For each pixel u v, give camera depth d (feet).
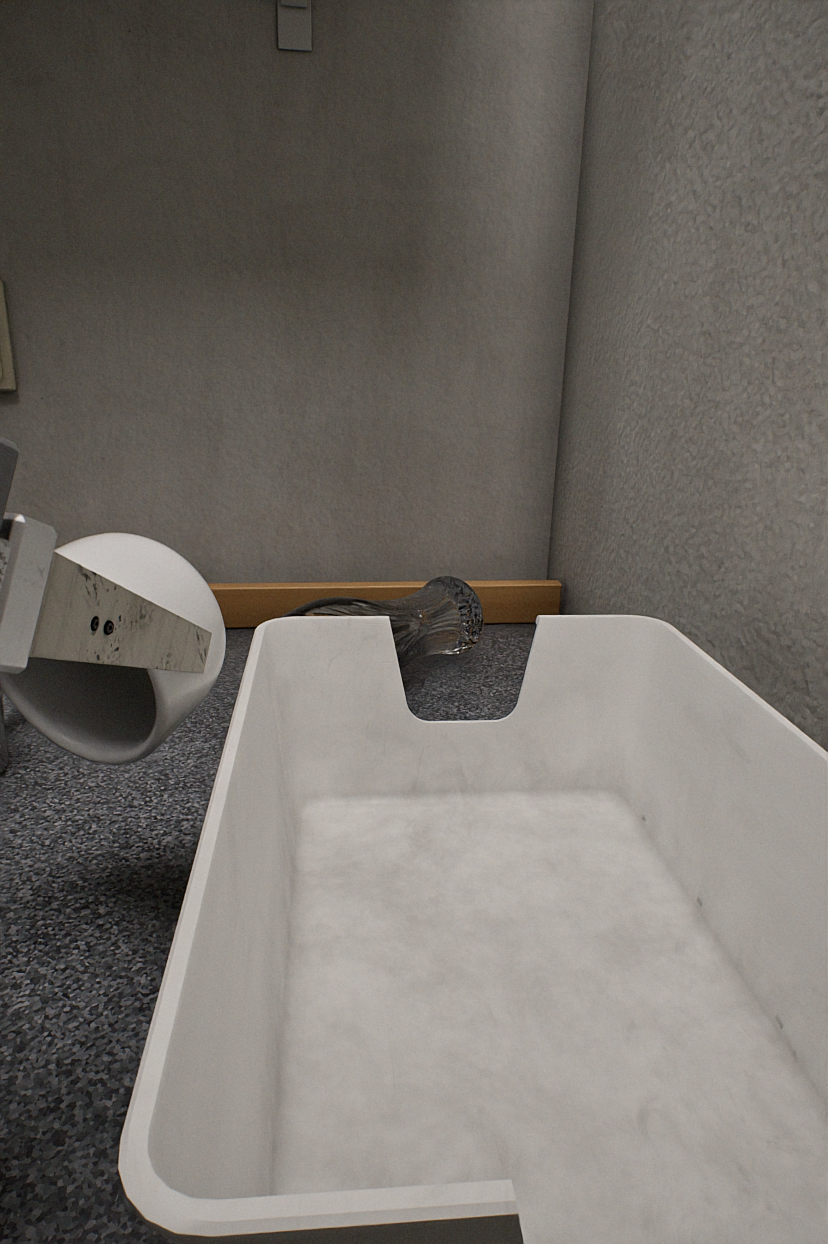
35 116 1.905
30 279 2.012
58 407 2.115
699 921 1.063
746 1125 0.790
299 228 2.050
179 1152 0.481
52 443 2.141
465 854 1.204
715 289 1.419
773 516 1.256
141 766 1.450
